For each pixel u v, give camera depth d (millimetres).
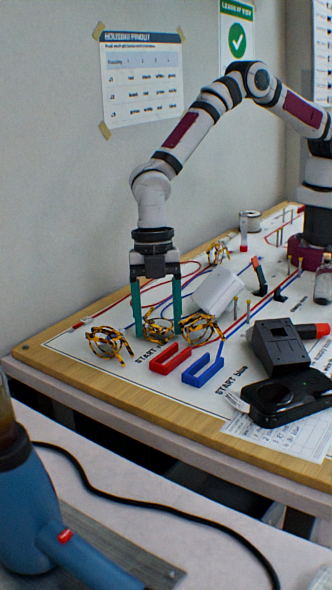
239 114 1353
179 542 496
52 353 817
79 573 403
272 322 777
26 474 405
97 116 910
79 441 653
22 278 857
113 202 1009
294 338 747
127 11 894
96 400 727
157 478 588
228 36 1213
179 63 1072
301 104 910
